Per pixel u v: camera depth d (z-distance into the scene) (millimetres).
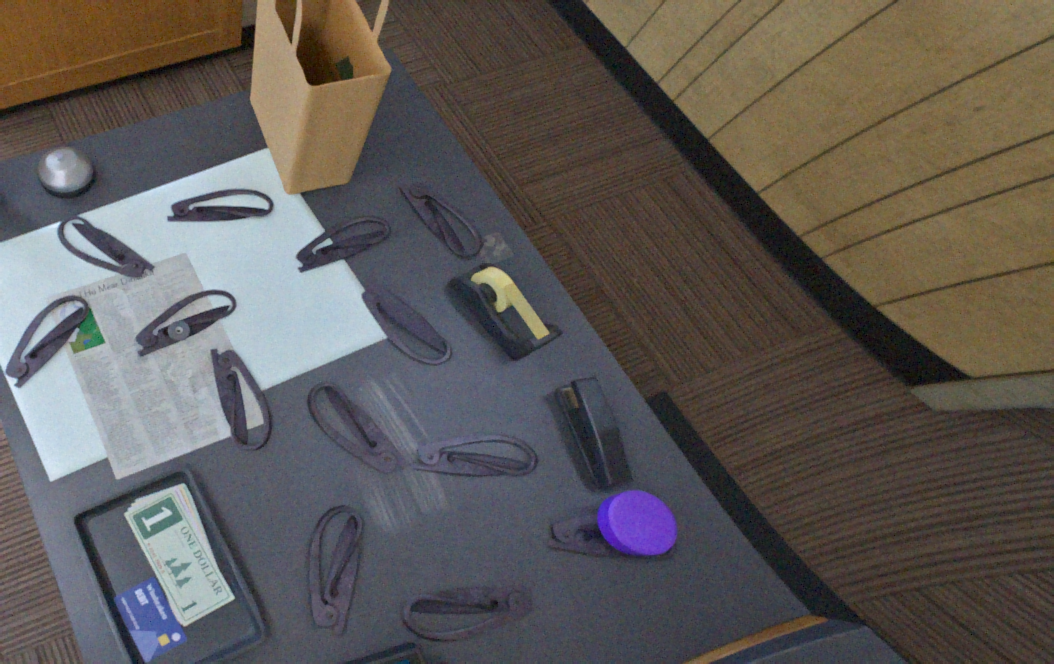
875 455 1712
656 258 1918
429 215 992
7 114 2049
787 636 764
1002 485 1699
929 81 1538
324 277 953
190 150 1033
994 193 1538
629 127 2100
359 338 918
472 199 1010
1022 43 1455
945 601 1596
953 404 1728
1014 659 1566
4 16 1653
